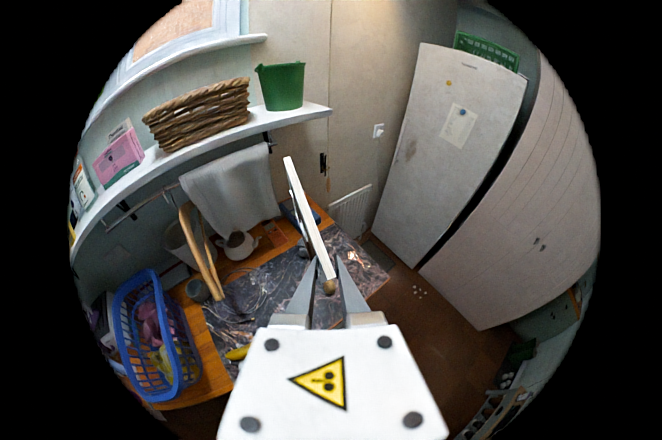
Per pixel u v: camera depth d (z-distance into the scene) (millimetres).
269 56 389
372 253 1698
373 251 1713
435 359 1033
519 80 313
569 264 368
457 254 1116
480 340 1074
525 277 678
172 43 199
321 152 814
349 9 362
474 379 838
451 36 669
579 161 206
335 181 1030
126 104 182
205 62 287
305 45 420
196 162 470
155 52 173
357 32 461
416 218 1242
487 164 663
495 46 348
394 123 1009
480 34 498
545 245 511
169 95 279
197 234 491
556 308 560
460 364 966
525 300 691
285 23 324
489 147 616
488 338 1069
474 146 680
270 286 565
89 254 219
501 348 965
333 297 553
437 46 518
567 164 296
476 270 1013
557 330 485
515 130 761
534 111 354
